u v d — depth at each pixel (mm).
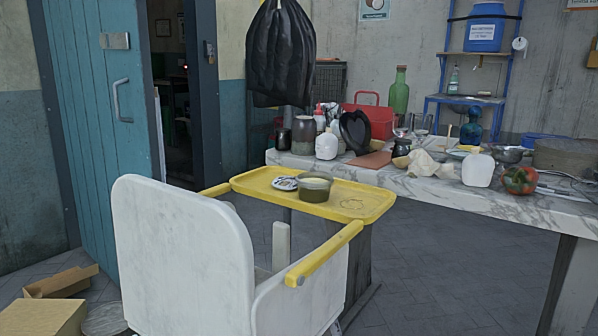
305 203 842
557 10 2573
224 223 510
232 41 2830
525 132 2848
